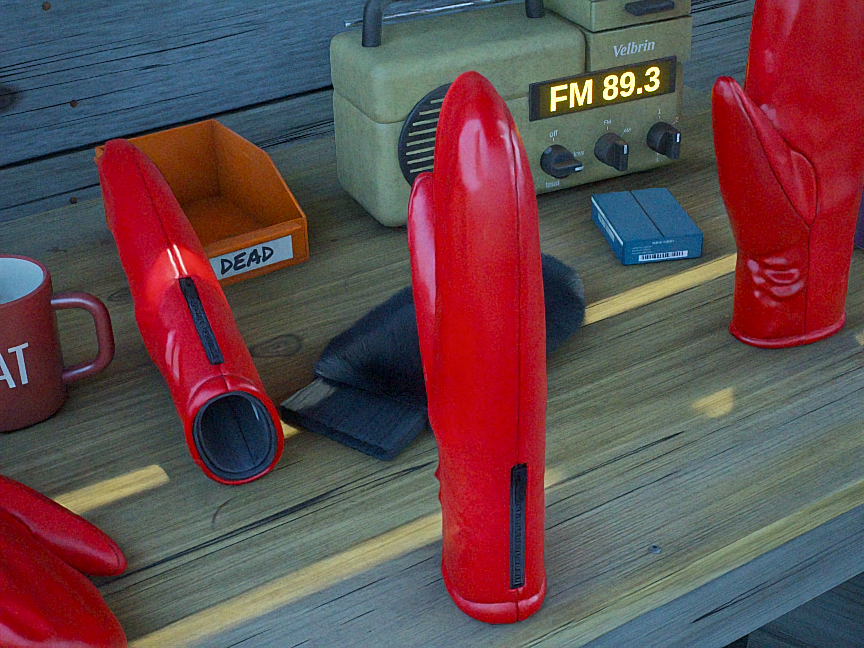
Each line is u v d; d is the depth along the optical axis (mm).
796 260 985
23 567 714
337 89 1213
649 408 956
